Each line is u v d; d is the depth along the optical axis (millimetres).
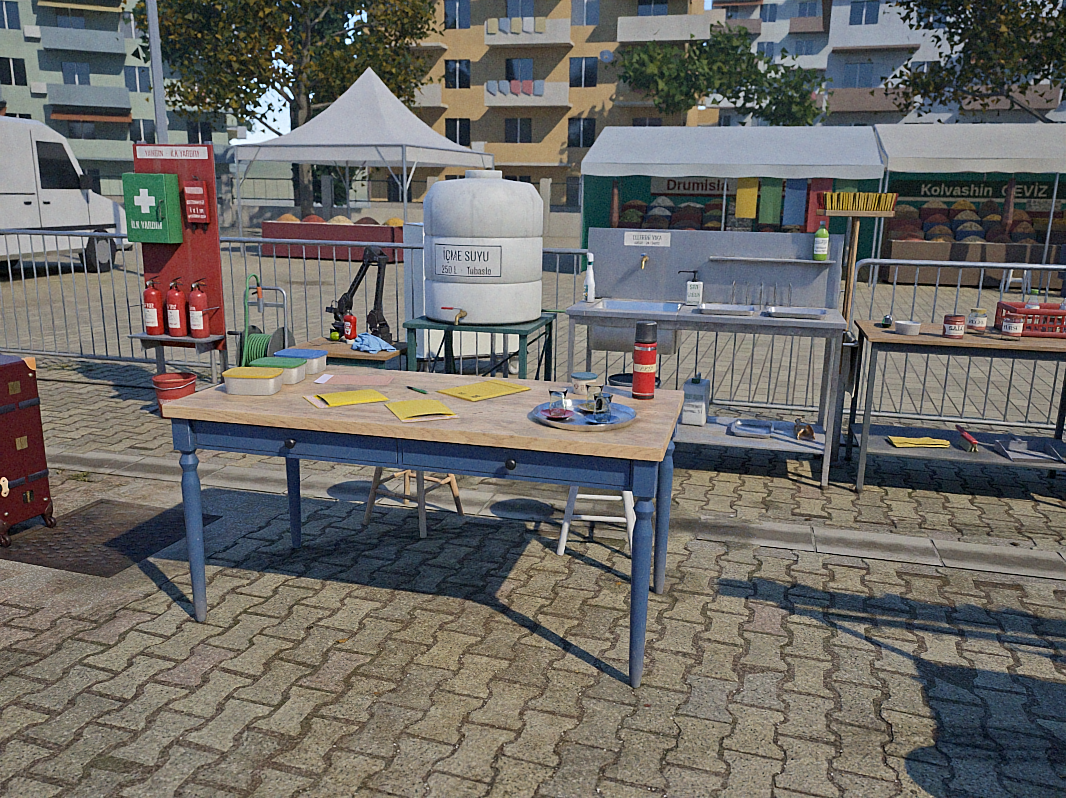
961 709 2536
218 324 5558
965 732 2427
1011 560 3603
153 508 3989
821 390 4831
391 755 2281
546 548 3620
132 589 3193
